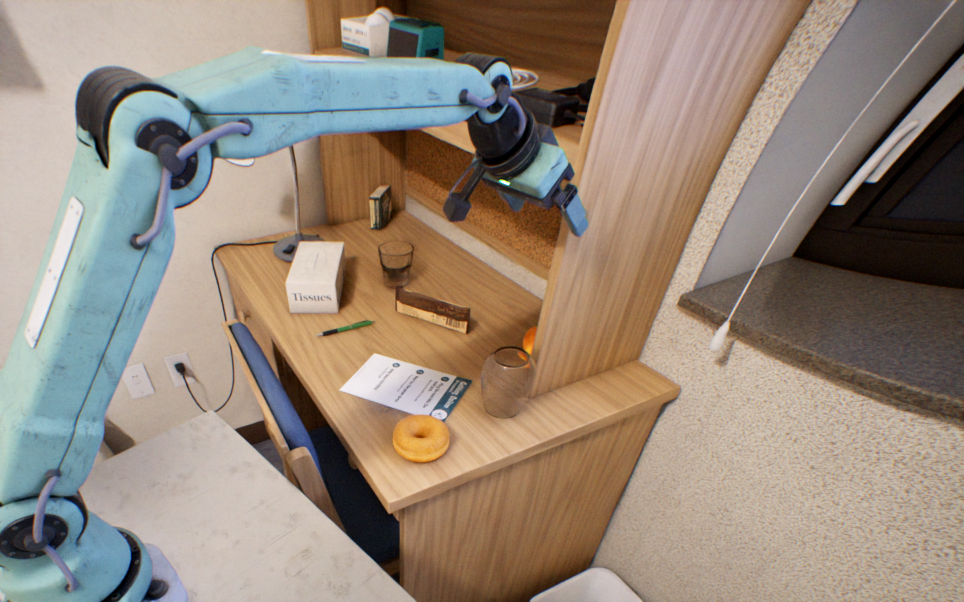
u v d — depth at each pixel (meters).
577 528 1.190
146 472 0.833
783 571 0.926
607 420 0.919
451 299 1.225
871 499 0.784
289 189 1.483
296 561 0.703
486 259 1.361
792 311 0.825
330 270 1.186
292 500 0.782
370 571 0.689
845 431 0.776
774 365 0.821
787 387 0.816
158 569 0.648
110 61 1.176
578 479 1.040
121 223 0.380
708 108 0.722
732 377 0.883
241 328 1.047
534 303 1.199
